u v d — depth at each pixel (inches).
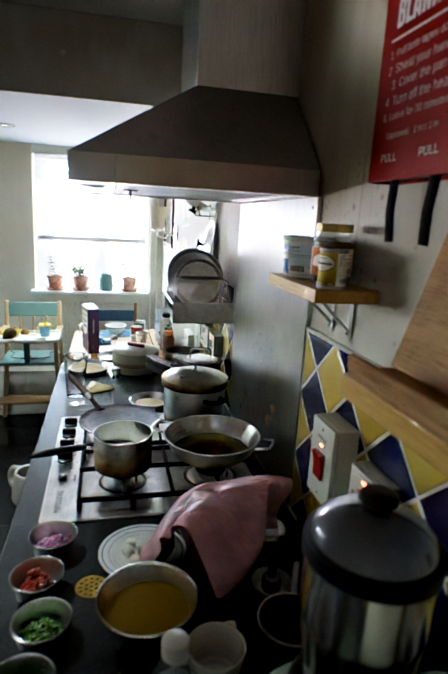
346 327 33.94
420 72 23.43
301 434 42.11
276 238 47.92
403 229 27.97
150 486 46.95
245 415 58.99
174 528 31.78
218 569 30.25
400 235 28.26
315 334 39.06
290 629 30.54
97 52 80.02
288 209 44.70
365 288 31.37
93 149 34.29
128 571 32.40
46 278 152.16
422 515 25.87
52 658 28.40
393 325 29.00
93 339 114.17
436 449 14.94
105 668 27.96
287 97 42.54
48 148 138.69
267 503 36.46
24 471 106.70
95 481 47.29
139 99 83.14
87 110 90.33
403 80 24.79
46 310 139.43
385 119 26.44
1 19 75.96
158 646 27.92
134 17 79.39
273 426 48.95
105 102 83.18
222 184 36.60
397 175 25.38
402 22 24.80
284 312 45.81
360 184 32.73
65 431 55.46
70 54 79.23
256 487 34.42
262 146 38.21
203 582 33.27
